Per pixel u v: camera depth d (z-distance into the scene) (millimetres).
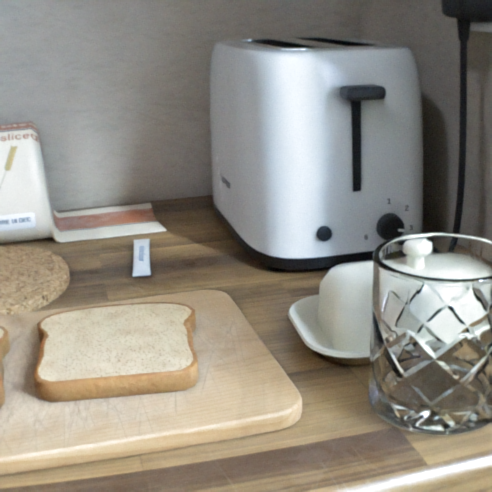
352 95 581
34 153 735
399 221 641
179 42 859
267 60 610
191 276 659
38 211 746
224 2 857
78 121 859
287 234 639
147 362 451
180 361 451
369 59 612
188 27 856
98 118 863
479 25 595
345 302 488
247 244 686
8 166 727
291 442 408
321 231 634
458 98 696
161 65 862
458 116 701
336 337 496
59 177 873
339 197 633
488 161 658
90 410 423
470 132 683
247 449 403
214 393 439
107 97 858
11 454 379
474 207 693
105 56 843
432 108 751
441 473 378
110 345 475
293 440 409
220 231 782
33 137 743
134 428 404
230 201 733
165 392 441
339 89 608
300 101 605
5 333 495
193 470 385
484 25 587
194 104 886
